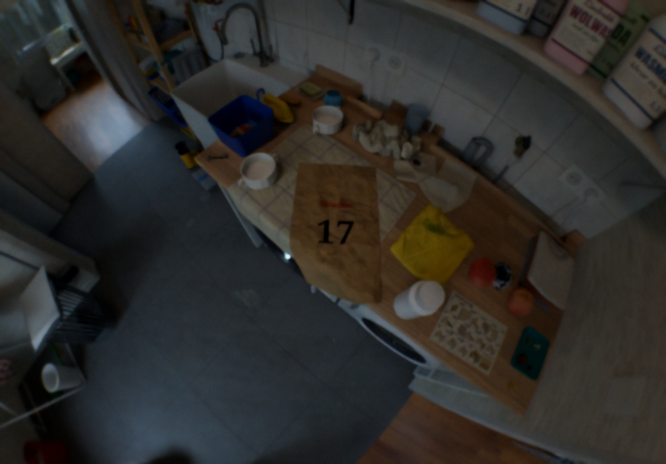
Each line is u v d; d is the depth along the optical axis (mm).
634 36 190
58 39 2206
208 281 1516
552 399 396
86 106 2483
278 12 870
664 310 225
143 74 1743
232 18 1053
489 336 550
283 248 758
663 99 168
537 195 704
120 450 950
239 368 1287
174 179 1874
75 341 1010
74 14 1371
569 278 552
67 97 2685
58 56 2311
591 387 312
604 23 186
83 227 1660
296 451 1075
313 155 800
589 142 457
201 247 1619
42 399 983
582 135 464
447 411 1164
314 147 817
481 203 735
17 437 662
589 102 276
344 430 1138
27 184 1277
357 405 1206
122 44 1438
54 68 2484
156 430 1059
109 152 2042
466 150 768
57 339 882
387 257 652
